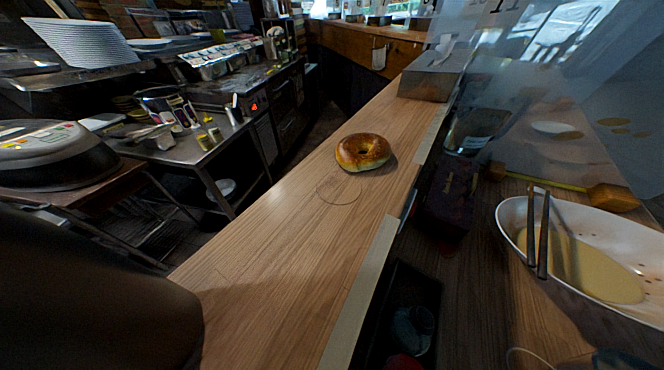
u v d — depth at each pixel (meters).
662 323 0.295
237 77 1.543
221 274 0.203
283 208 0.264
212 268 0.209
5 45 2.765
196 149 1.095
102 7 2.572
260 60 1.995
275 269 0.203
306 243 0.223
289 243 0.224
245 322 0.172
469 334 0.315
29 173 0.824
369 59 1.925
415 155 0.338
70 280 0.091
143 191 1.579
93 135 0.932
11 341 0.079
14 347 0.080
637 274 0.355
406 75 0.504
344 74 2.682
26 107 1.148
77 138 0.875
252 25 2.173
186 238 1.477
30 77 0.908
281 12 2.239
